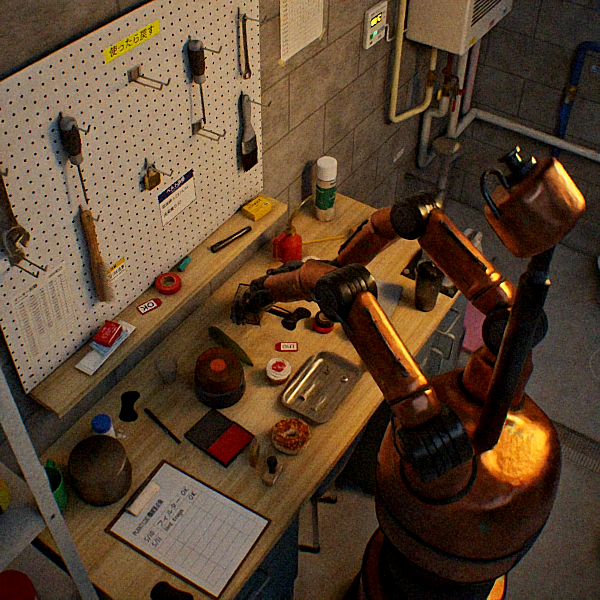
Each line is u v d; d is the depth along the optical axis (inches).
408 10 104.25
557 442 61.32
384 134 115.46
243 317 75.12
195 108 71.52
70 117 57.14
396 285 90.02
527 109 135.54
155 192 71.18
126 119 63.86
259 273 92.02
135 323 72.79
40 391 66.39
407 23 105.47
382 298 88.37
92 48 57.39
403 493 59.47
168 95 67.39
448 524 58.70
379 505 66.13
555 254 144.70
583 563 98.06
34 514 48.91
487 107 140.19
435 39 104.23
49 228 60.82
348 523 102.82
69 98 57.35
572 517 103.33
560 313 133.07
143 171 68.47
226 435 74.02
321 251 95.12
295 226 98.62
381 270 92.71
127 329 71.55
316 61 89.36
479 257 63.49
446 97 119.90
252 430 75.17
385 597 75.89
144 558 64.68
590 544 100.15
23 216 57.84
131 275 72.85
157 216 72.88
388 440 62.96
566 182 45.41
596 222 139.65
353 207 101.70
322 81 92.48
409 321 86.49
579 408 117.60
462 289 63.92
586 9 119.32
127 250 70.84
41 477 46.83
